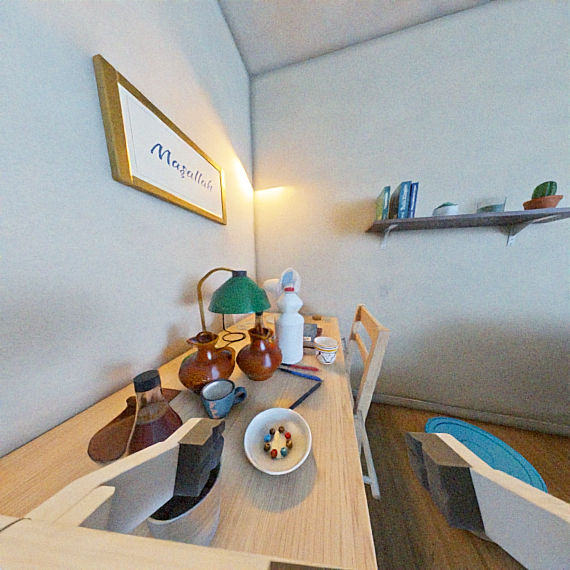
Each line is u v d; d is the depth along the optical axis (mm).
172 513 200
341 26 755
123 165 386
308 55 857
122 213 408
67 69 315
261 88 954
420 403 1026
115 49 381
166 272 526
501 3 679
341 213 963
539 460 763
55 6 299
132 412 348
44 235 299
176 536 153
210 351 401
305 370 496
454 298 897
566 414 862
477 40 713
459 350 933
